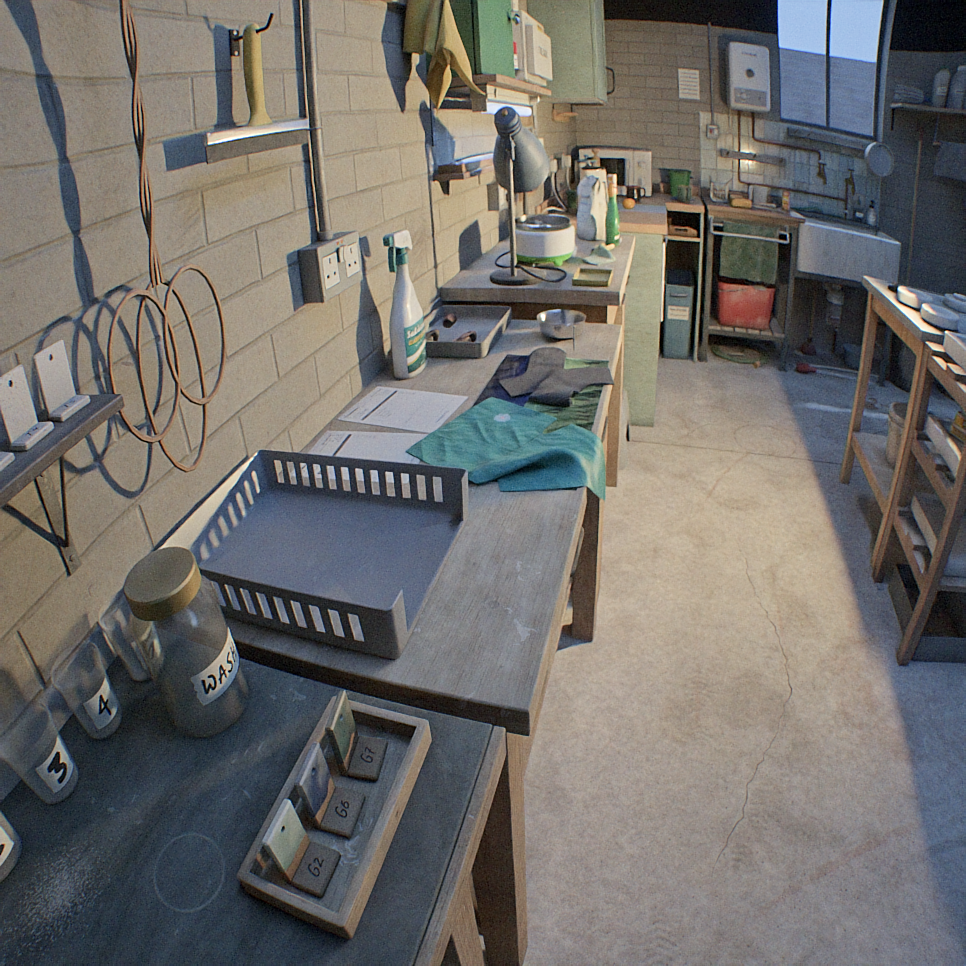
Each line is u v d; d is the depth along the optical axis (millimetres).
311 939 358
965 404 1217
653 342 2727
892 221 3215
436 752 505
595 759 1452
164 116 567
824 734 1402
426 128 1351
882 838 1102
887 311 1846
